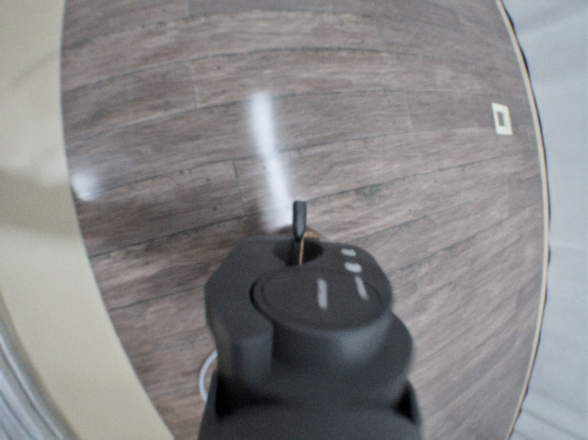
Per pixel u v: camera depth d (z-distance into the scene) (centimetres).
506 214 36.4
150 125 20.2
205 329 23.0
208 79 21.4
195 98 21.2
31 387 16.3
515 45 37.4
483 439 45.6
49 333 18.0
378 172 27.5
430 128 29.6
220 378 7.3
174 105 20.7
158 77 20.0
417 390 32.9
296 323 6.5
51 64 16.2
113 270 20.0
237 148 22.8
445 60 30.2
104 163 19.2
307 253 15.0
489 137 33.8
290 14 23.1
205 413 5.7
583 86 28.9
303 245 15.6
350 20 25.3
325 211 25.8
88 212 19.0
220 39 21.3
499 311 38.2
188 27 20.2
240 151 22.9
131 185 20.1
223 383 7.0
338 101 25.5
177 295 22.0
